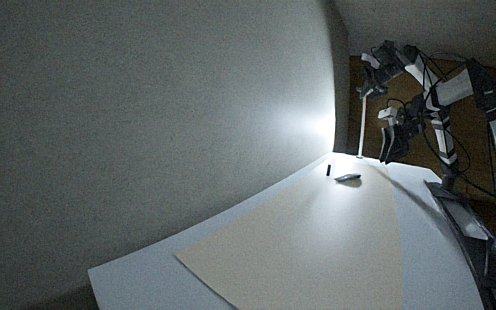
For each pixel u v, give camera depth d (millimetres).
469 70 185
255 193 699
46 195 205
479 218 253
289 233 408
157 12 302
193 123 437
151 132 358
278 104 733
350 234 379
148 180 367
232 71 507
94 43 230
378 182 711
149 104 343
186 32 369
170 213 420
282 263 311
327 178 793
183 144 425
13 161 156
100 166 284
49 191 210
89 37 219
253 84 590
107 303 184
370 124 2939
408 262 244
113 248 311
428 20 1060
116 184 312
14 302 115
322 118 1261
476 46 904
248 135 610
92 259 272
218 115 495
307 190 664
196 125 445
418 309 140
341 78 1750
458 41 1071
